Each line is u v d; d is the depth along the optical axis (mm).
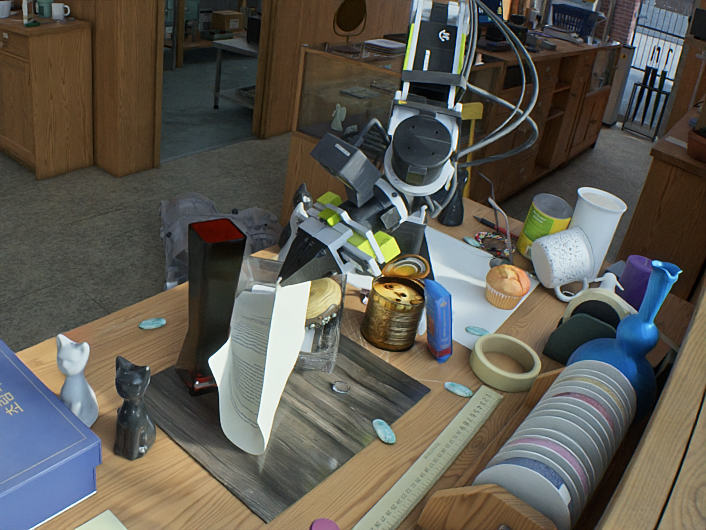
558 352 750
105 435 655
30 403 582
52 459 523
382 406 689
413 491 580
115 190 3310
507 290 839
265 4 3674
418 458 622
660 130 4971
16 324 2276
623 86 4912
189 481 602
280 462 620
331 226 662
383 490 586
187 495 587
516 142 3011
